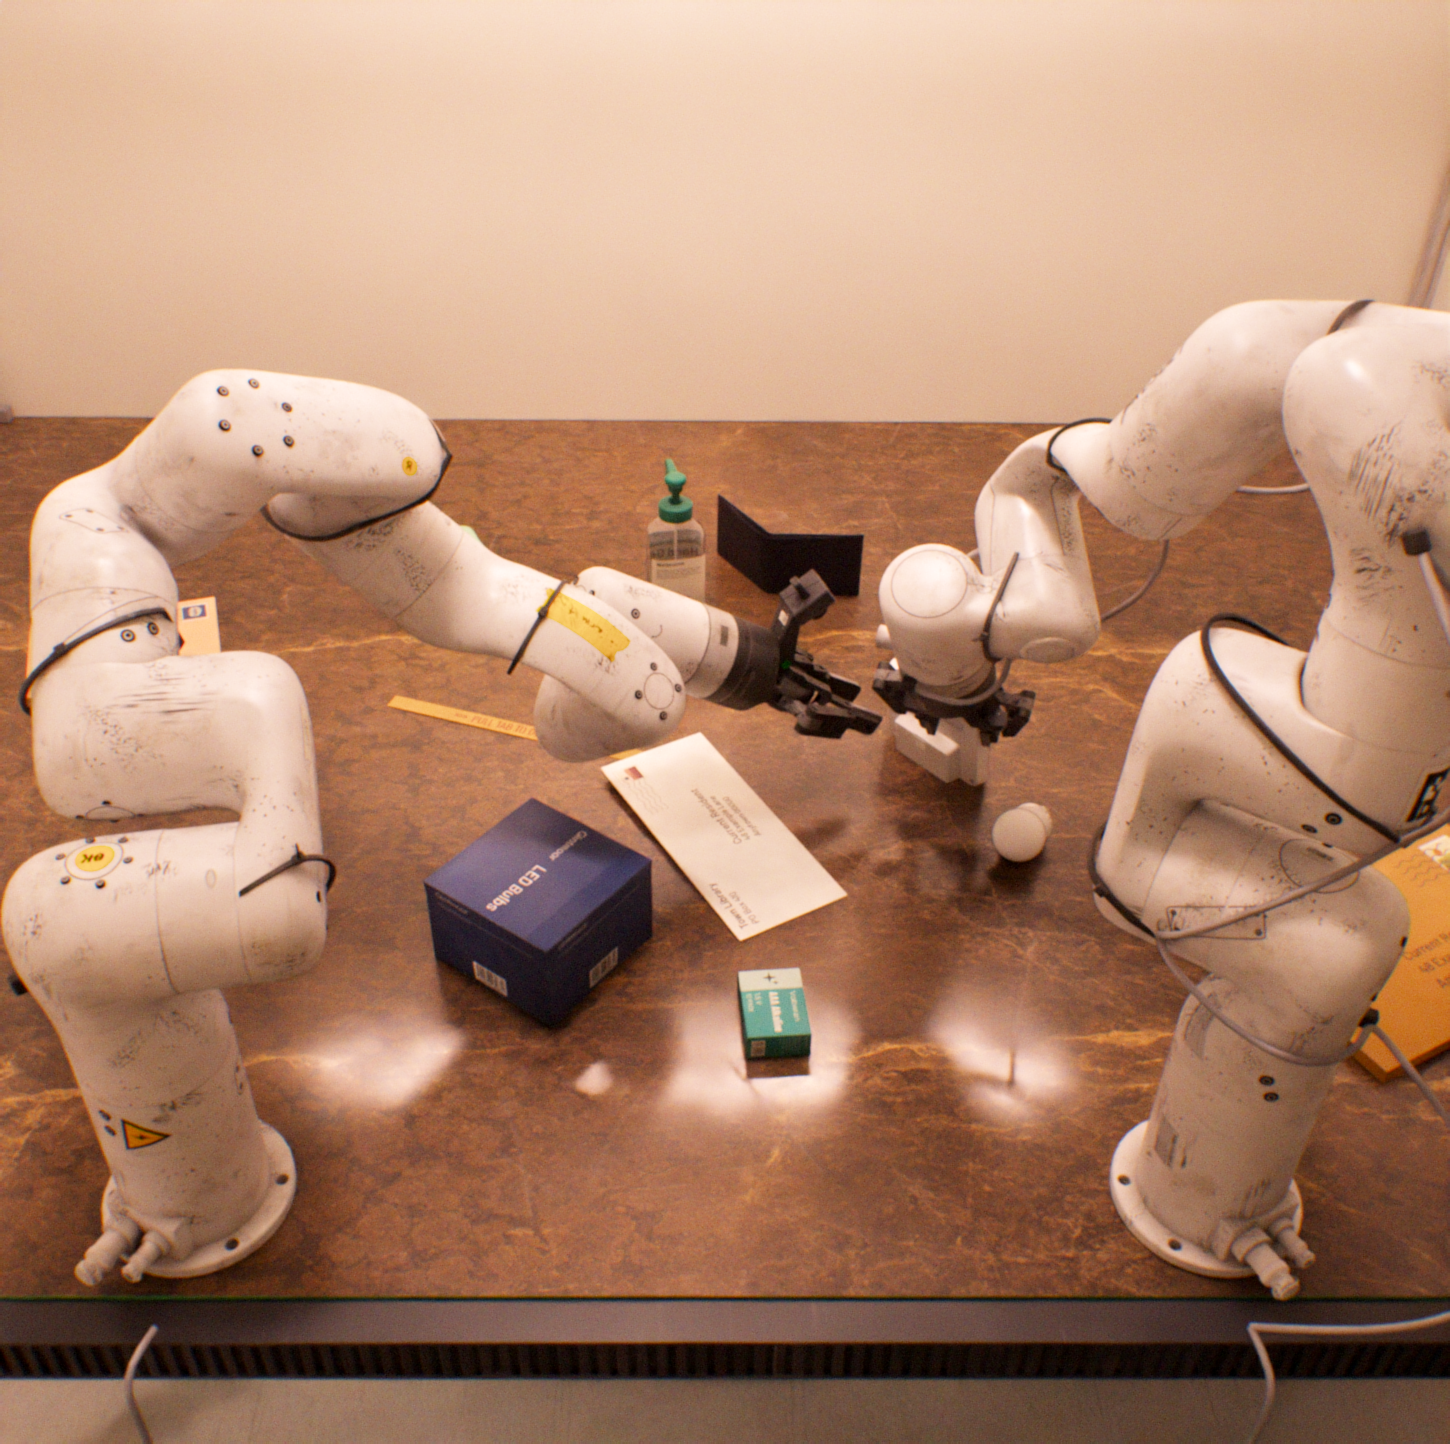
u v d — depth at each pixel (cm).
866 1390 162.0
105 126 174.4
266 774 87.5
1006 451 191.7
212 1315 98.0
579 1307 98.7
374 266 184.6
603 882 117.2
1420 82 172.3
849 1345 97.1
